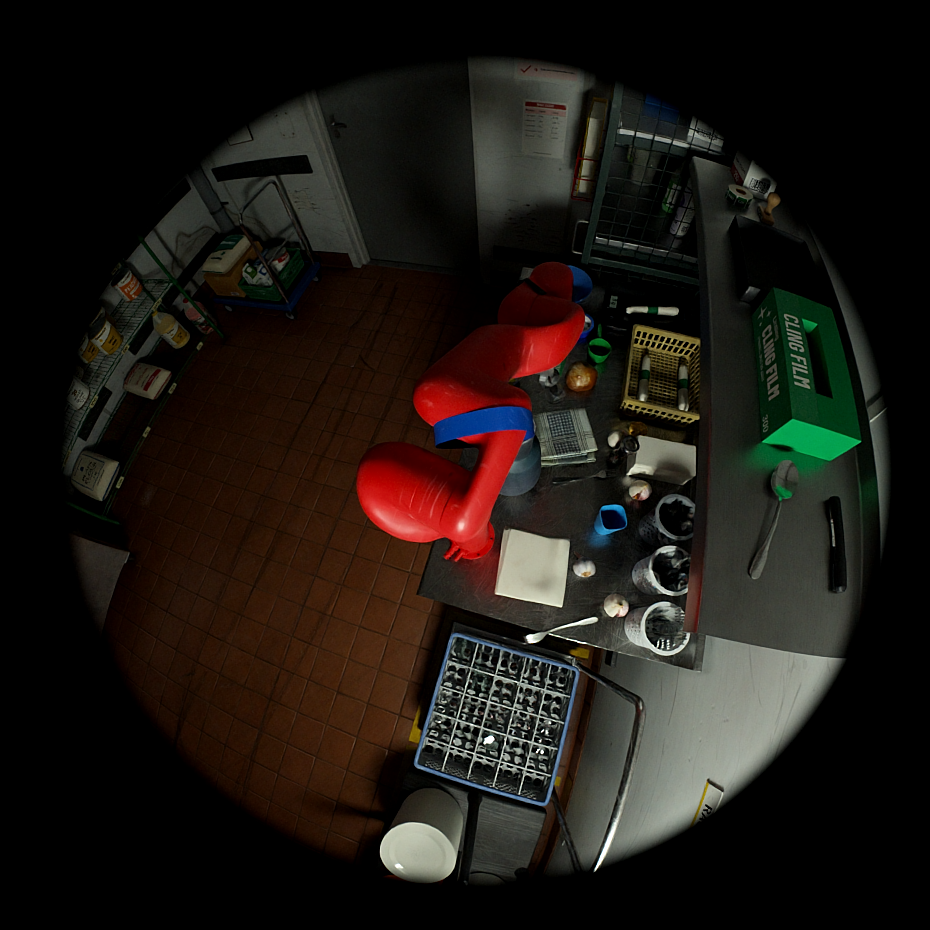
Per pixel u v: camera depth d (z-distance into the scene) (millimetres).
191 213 2308
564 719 1265
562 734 1203
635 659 1177
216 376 2413
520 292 571
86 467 1881
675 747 766
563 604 912
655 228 1231
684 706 795
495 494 421
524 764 1210
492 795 1325
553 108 1442
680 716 796
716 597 421
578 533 977
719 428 505
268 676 1683
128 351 2198
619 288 1262
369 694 1638
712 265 633
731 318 582
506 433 389
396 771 1505
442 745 1408
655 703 942
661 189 1331
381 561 1875
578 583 929
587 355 1195
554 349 511
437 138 1799
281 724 1595
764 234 654
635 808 821
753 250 645
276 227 2512
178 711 1613
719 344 562
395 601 1795
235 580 1872
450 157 1888
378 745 1552
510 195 1920
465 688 1290
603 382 1152
